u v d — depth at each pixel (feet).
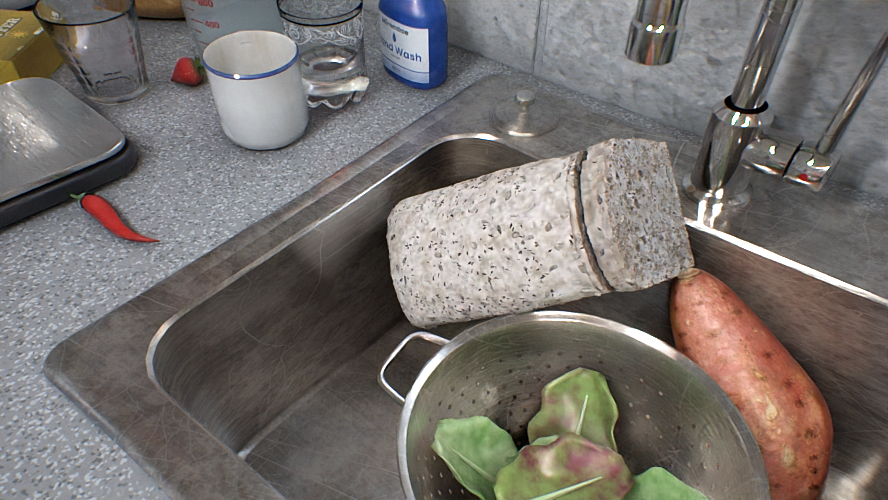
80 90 2.492
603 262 1.763
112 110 2.404
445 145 2.276
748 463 1.627
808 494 1.849
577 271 1.785
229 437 2.046
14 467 1.470
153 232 1.965
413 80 2.454
